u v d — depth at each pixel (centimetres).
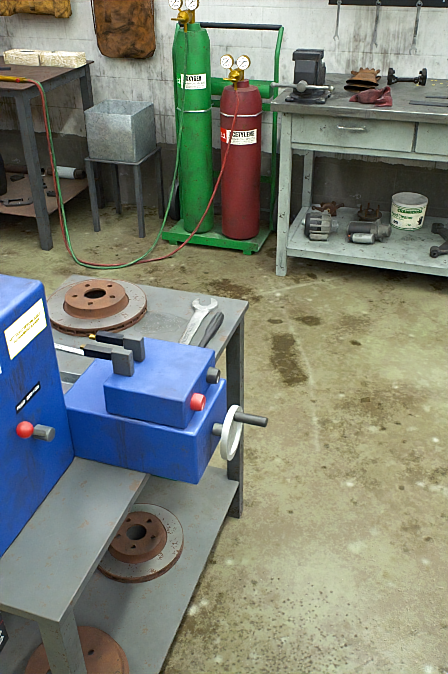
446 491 219.5
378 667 169.0
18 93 331.3
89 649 150.1
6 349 95.7
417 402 259.0
